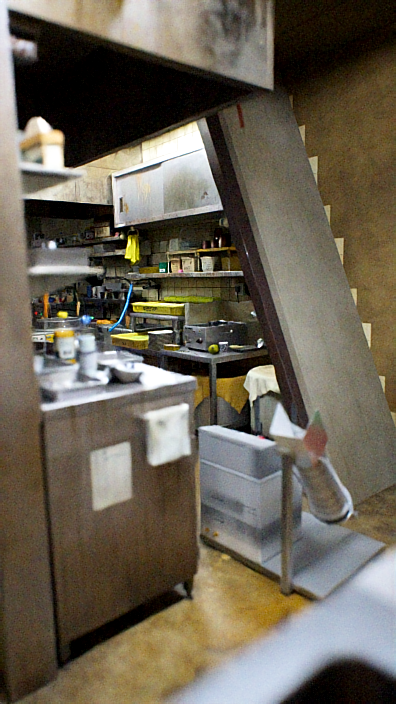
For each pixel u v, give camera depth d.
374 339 2.889
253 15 1.723
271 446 1.880
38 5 1.271
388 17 2.540
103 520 1.504
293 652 0.462
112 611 1.562
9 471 1.290
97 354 1.977
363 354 2.864
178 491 1.680
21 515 1.323
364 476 2.572
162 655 1.526
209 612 1.711
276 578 1.854
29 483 1.328
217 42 1.639
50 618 1.412
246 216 2.663
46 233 7.623
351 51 2.794
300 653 0.461
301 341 2.575
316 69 2.979
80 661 1.511
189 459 1.696
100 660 1.513
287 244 2.731
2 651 1.404
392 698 0.450
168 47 1.519
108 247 5.100
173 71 2.224
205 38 1.607
